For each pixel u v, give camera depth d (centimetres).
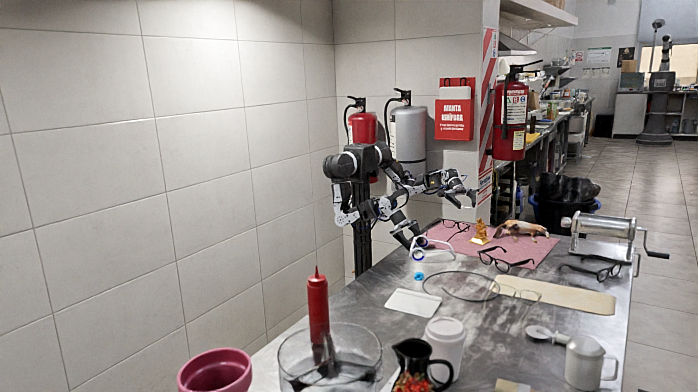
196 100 182.8
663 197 527.4
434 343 99.6
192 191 185.7
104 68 151.3
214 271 200.1
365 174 202.5
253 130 211.0
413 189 213.6
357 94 256.3
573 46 970.4
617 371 99.7
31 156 136.3
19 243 136.2
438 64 227.5
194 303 192.8
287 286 244.5
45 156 139.4
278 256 235.5
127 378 170.5
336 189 188.9
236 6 195.1
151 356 178.1
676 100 899.2
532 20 503.7
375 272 160.1
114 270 161.5
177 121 176.4
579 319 126.6
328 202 268.8
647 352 253.1
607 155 767.4
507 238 185.2
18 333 138.7
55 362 148.5
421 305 135.1
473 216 236.7
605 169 671.3
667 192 546.0
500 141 225.5
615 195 542.3
